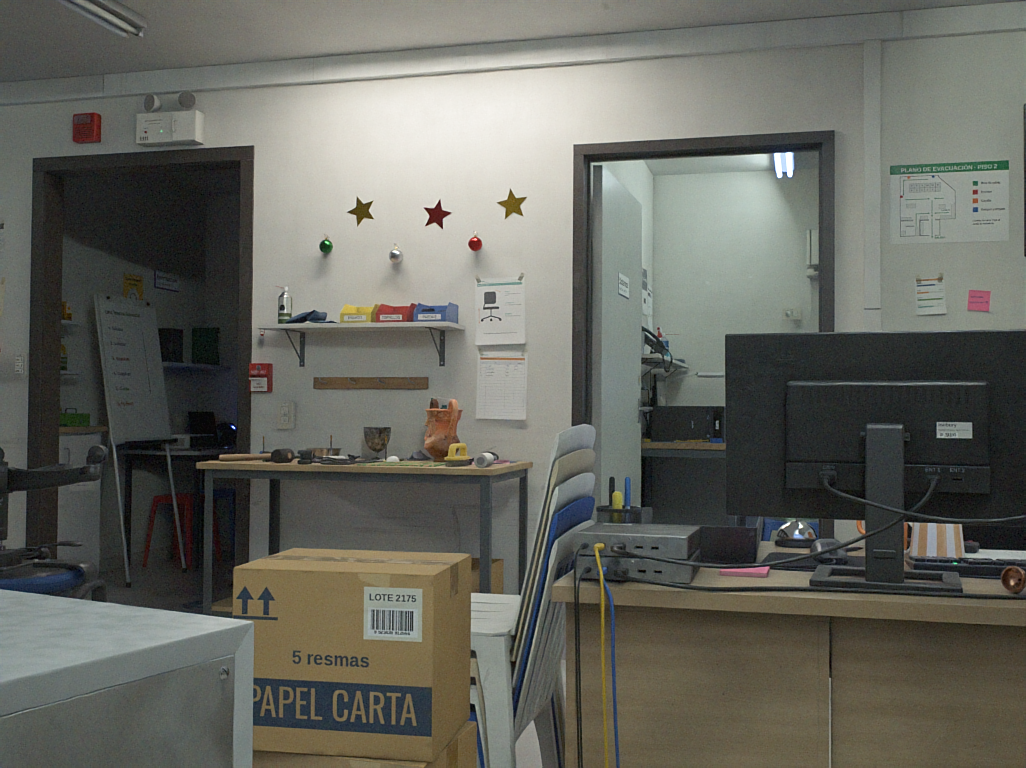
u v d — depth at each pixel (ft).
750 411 5.934
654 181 23.506
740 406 5.950
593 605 5.705
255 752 5.229
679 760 5.574
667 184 23.434
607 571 5.716
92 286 22.010
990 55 13.584
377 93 15.623
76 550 19.809
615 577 5.729
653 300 23.445
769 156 21.654
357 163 15.672
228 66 16.083
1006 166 13.498
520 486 14.855
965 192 13.609
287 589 5.180
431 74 15.422
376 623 5.096
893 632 5.359
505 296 15.067
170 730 2.388
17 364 16.956
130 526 22.859
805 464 5.772
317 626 5.148
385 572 5.101
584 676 5.708
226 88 16.172
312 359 15.768
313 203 15.828
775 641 5.471
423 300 15.367
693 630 5.574
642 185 21.980
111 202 22.609
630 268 17.215
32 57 15.857
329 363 15.700
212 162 16.248
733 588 5.441
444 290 15.293
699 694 5.558
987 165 13.553
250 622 2.610
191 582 21.005
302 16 14.116
